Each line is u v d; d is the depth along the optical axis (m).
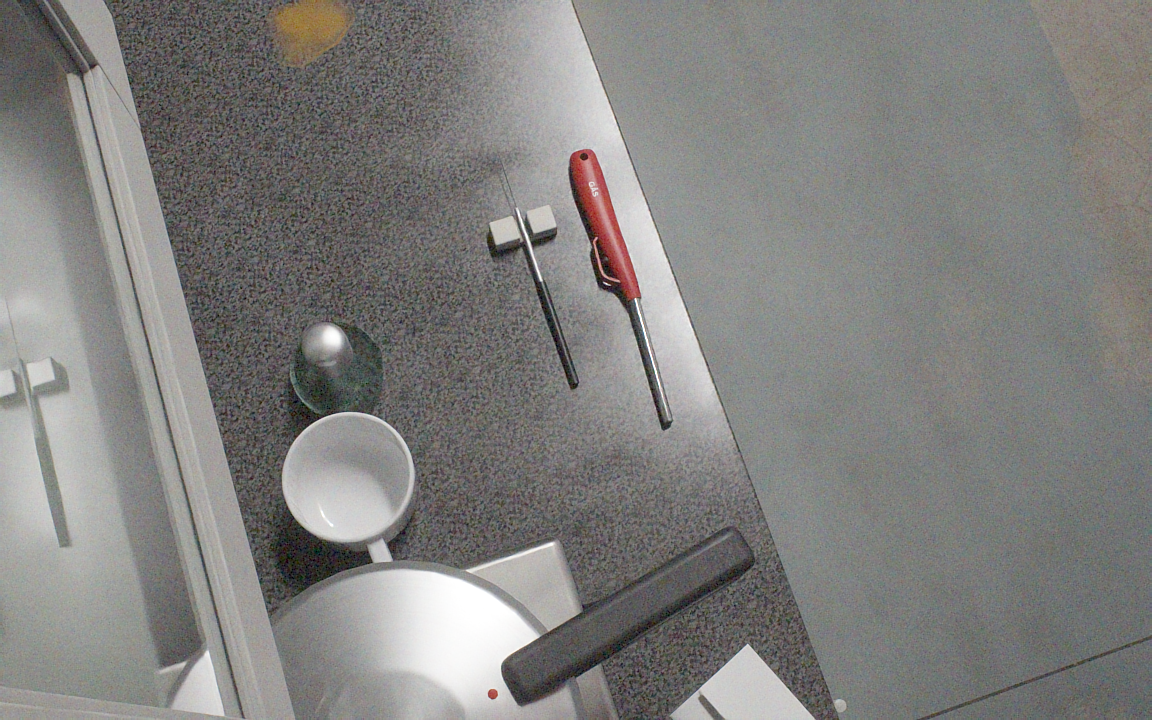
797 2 2.361
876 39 2.342
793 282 2.215
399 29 1.331
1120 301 2.211
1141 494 2.121
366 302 1.252
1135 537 2.102
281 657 0.875
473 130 1.301
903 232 2.242
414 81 1.316
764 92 2.312
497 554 1.130
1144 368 2.179
